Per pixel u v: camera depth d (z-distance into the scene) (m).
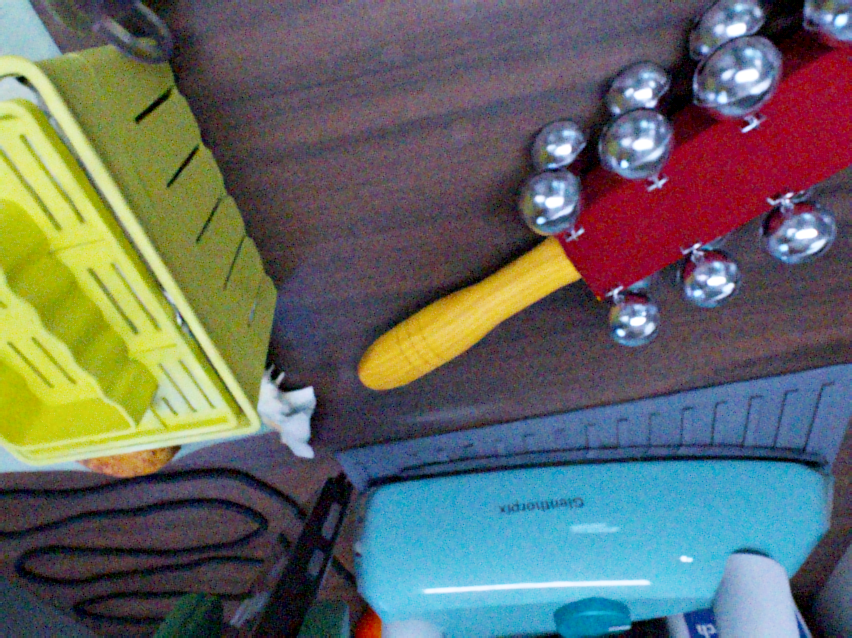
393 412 0.298
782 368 0.269
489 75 0.182
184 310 0.155
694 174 0.166
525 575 0.272
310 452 0.295
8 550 0.420
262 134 0.198
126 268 0.145
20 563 0.422
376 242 0.227
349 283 0.241
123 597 0.461
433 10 0.170
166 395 0.182
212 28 0.175
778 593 0.249
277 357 0.273
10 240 0.131
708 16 0.157
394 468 0.327
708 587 0.263
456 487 0.306
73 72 0.128
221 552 0.412
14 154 0.128
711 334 0.255
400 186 0.210
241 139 0.199
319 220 0.221
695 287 0.181
